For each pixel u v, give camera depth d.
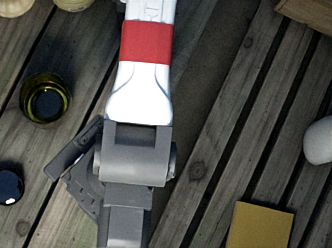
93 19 1.064
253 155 1.374
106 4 1.068
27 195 1.028
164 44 0.630
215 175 1.812
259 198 1.367
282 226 1.338
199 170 1.359
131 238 0.691
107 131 0.638
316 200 1.380
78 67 1.054
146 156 0.645
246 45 1.393
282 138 1.384
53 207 1.032
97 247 0.719
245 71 1.388
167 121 0.643
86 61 1.057
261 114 1.383
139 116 0.639
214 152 1.366
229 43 1.849
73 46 1.056
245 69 1.388
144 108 0.638
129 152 0.643
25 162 1.032
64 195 1.035
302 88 1.398
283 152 1.381
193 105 1.822
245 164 1.370
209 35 1.845
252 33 1.397
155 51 0.628
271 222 1.337
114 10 1.069
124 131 0.650
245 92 1.384
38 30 1.053
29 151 1.035
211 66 1.838
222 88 1.380
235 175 1.366
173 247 1.340
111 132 0.639
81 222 1.034
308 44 1.409
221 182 1.362
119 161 0.644
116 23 1.067
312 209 1.377
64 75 1.051
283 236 1.337
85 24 1.062
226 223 1.355
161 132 0.643
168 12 0.628
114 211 0.694
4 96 1.038
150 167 0.648
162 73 0.637
